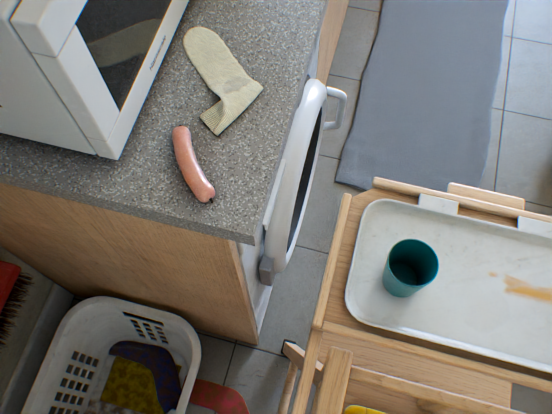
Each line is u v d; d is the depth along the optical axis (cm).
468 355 72.7
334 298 76.3
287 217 99.7
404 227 80.1
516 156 171.1
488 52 187.4
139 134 70.9
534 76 183.8
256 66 75.1
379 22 193.8
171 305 126.4
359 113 177.8
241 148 69.6
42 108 59.6
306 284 155.2
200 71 74.7
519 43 189.8
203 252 77.1
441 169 169.0
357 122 176.4
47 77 52.9
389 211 81.2
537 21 193.7
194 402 142.3
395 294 74.6
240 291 93.5
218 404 141.8
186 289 104.5
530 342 72.8
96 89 57.7
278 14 78.9
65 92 54.7
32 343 138.6
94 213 74.0
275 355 147.2
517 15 195.1
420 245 71.0
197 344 124.3
